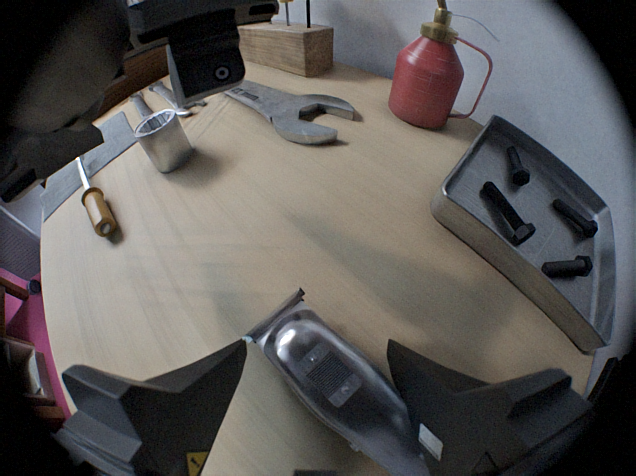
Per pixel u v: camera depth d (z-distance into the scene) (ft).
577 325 0.319
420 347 0.401
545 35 0.407
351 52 1.127
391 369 0.334
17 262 2.244
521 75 0.596
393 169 0.645
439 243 0.518
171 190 0.623
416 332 0.417
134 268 0.492
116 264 0.496
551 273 0.421
